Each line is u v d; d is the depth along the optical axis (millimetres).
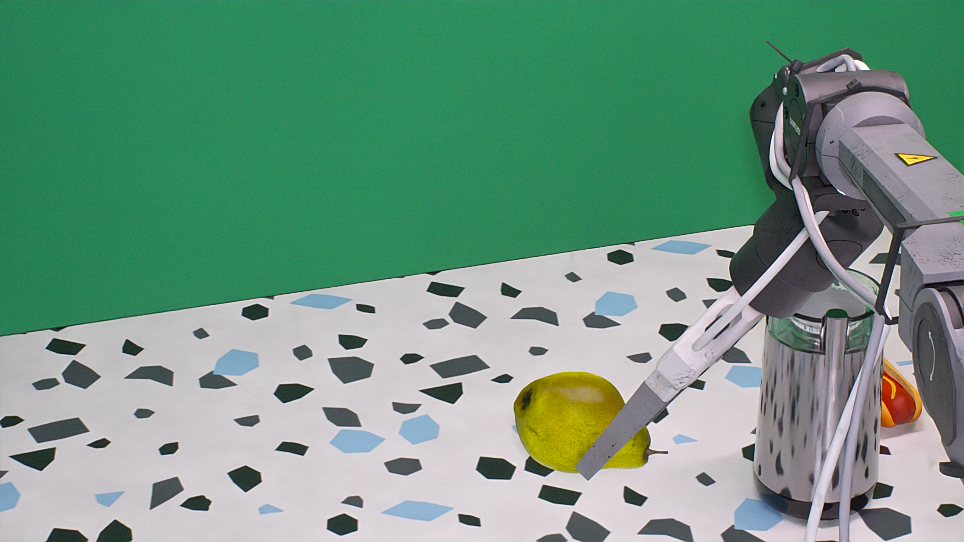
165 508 1701
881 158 1214
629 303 1942
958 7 2011
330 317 1929
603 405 1512
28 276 1892
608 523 1679
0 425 1797
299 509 1698
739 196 2038
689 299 1946
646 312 1929
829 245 1357
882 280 1128
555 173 1979
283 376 1852
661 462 1744
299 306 1945
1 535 1675
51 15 1797
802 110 1300
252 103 1875
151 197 1889
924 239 1104
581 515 1688
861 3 1983
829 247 1358
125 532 1677
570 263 2000
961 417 1039
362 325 1917
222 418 1802
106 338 1905
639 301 1945
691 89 1977
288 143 1900
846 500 1138
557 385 1515
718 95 1987
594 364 1862
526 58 1922
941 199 1151
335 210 1939
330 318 1927
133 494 1717
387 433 1781
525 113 1945
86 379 1852
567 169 1980
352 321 1923
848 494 1138
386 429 1786
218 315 1934
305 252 1949
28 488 1725
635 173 2000
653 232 2031
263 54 1859
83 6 1801
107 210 1884
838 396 1622
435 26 1888
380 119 1912
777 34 1975
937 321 1054
